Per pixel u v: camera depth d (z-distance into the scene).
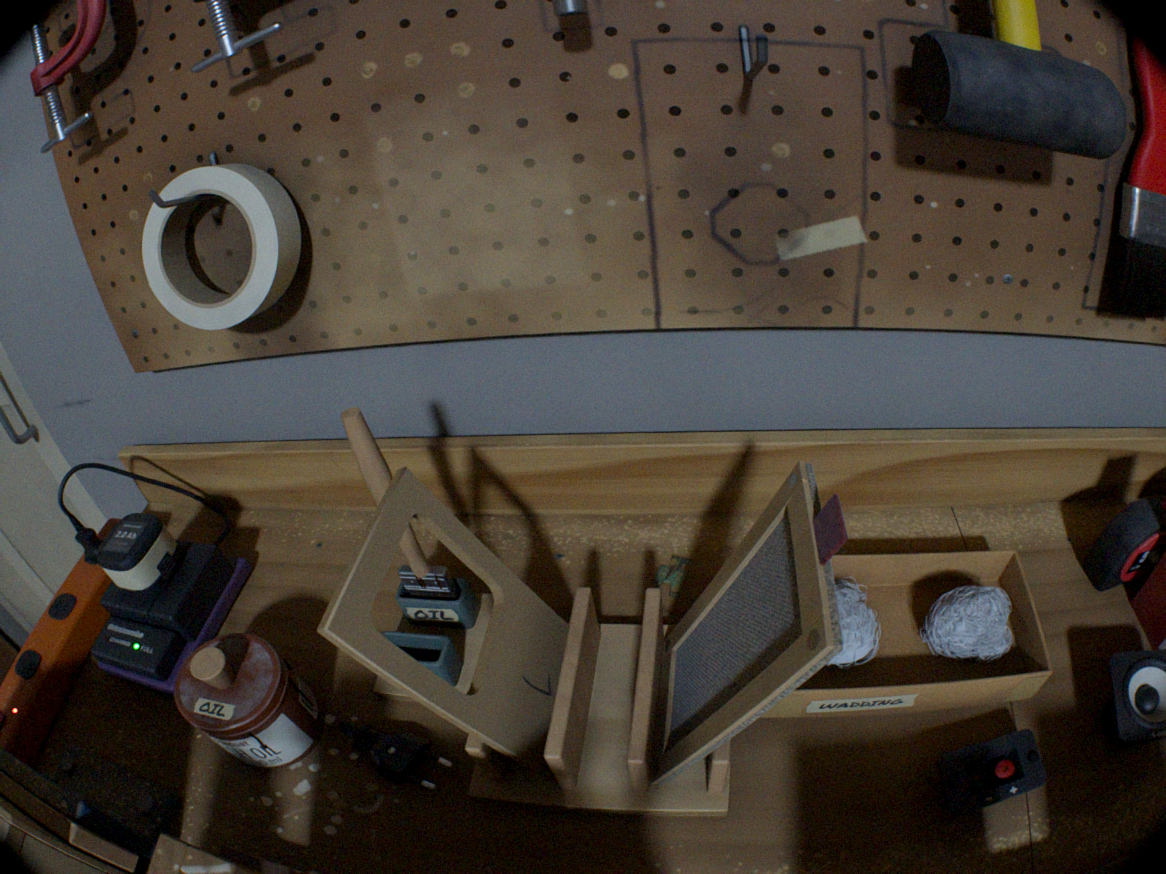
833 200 0.306
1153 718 0.221
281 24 0.227
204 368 0.470
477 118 0.300
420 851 0.276
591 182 0.320
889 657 0.340
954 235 0.305
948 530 0.418
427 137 0.309
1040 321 0.327
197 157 0.320
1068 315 0.319
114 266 0.379
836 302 0.347
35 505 0.724
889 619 0.363
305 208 0.344
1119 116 0.170
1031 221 0.286
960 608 0.311
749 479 0.440
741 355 0.410
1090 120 0.178
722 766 0.251
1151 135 0.208
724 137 0.293
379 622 0.417
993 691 0.288
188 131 0.307
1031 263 0.304
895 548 0.413
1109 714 0.252
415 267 0.366
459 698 0.263
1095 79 0.167
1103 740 0.249
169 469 0.518
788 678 0.204
